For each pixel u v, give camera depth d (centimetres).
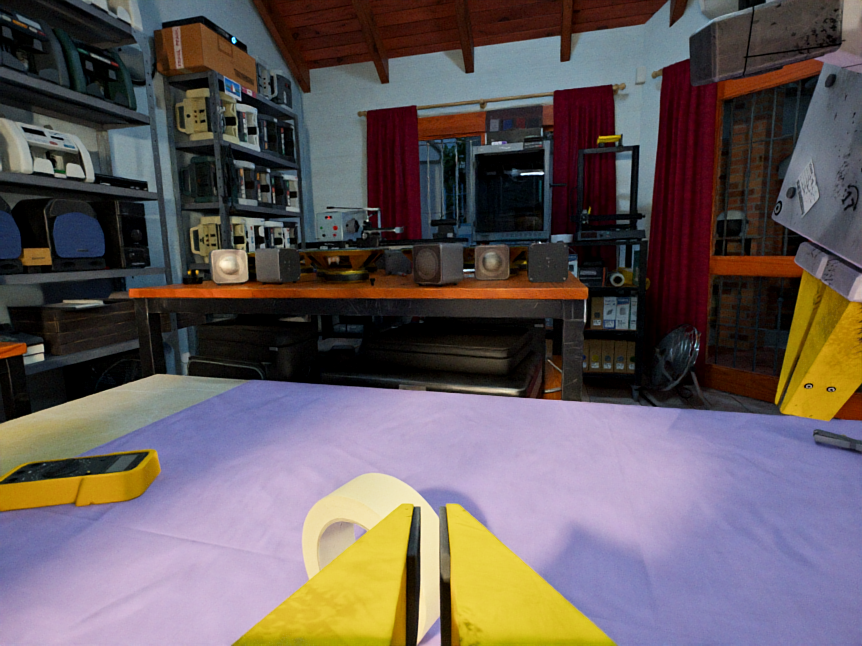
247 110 282.5
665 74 307.5
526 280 112.6
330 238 348.3
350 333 338.3
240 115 280.3
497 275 116.0
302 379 126.2
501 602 6.7
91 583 38.8
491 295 92.9
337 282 117.0
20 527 47.1
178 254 270.3
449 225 331.9
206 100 255.8
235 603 36.2
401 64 375.6
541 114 353.2
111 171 223.6
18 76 158.0
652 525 45.0
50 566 41.1
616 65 336.7
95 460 55.7
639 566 39.3
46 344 178.4
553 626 6.1
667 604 35.1
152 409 82.8
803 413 23.9
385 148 383.4
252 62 282.8
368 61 381.9
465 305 95.1
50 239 173.1
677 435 66.0
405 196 385.9
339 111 394.5
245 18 327.5
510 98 348.8
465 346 108.4
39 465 54.6
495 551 8.7
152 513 49.1
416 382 107.2
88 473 52.1
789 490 50.7
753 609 34.4
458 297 94.7
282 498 51.5
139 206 206.8
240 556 41.8
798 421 70.1
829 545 41.4
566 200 345.7
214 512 49.0
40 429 74.3
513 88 356.7
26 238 175.1
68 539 44.9
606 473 55.5
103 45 213.9
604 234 288.6
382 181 381.9
